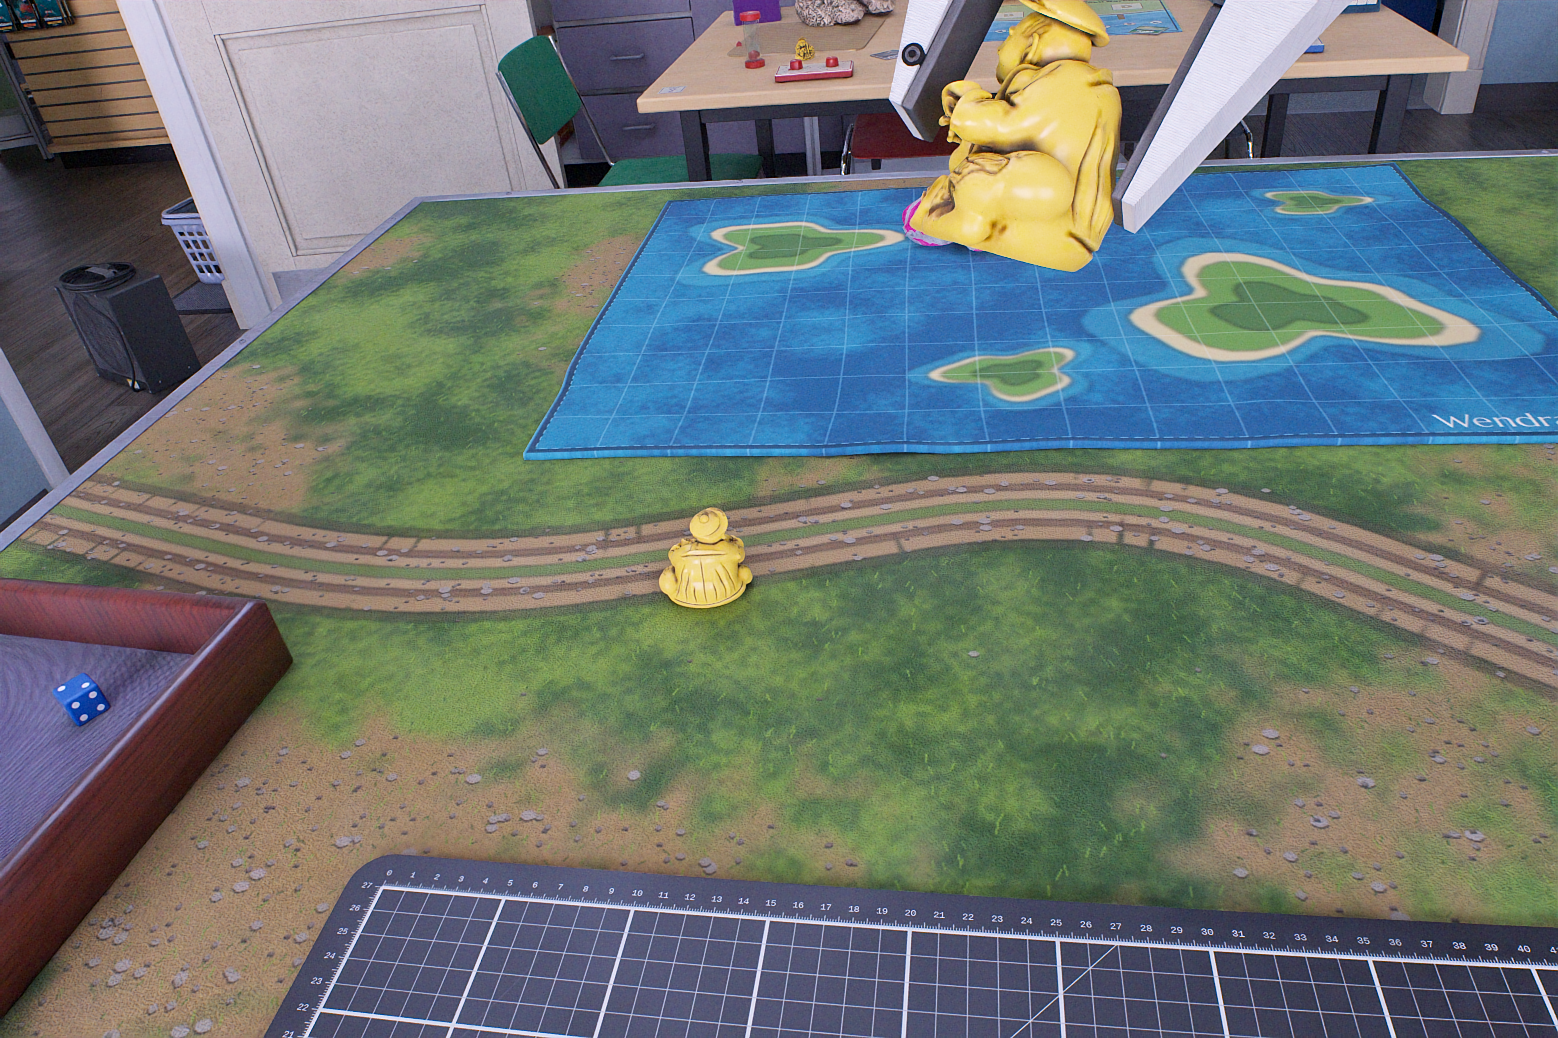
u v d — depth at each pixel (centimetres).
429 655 51.4
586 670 49.5
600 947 37.1
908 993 34.7
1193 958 34.7
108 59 491.1
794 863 39.6
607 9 367.3
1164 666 46.1
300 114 281.2
